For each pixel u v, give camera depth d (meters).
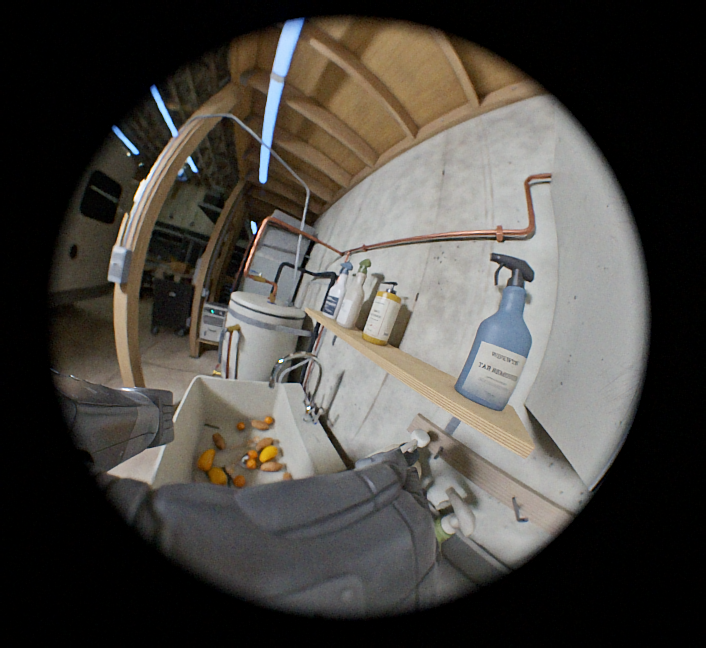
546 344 0.129
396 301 0.355
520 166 0.135
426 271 0.393
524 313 0.173
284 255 1.314
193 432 0.321
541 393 0.097
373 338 0.363
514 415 0.117
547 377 0.097
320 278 1.069
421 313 0.383
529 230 0.148
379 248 0.594
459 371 0.265
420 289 0.400
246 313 0.628
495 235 0.230
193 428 0.330
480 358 0.161
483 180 0.238
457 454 0.186
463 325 0.282
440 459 0.219
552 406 0.064
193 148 0.263
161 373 0.804
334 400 0.601
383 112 0.402
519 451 0.061
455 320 0.300
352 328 0.476
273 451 0.476
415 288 0.415
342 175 1.031
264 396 0.668
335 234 1.074
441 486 0.182
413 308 0.408
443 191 0.361
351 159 0.875
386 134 0.561
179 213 2.510
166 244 2.534
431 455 0.239
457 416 0.134
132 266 0.264
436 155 0.385
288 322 0.764
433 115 0.322
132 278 0.281
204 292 1.296
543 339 0.135
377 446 0.365
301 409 0.588
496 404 0.129
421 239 0.401
